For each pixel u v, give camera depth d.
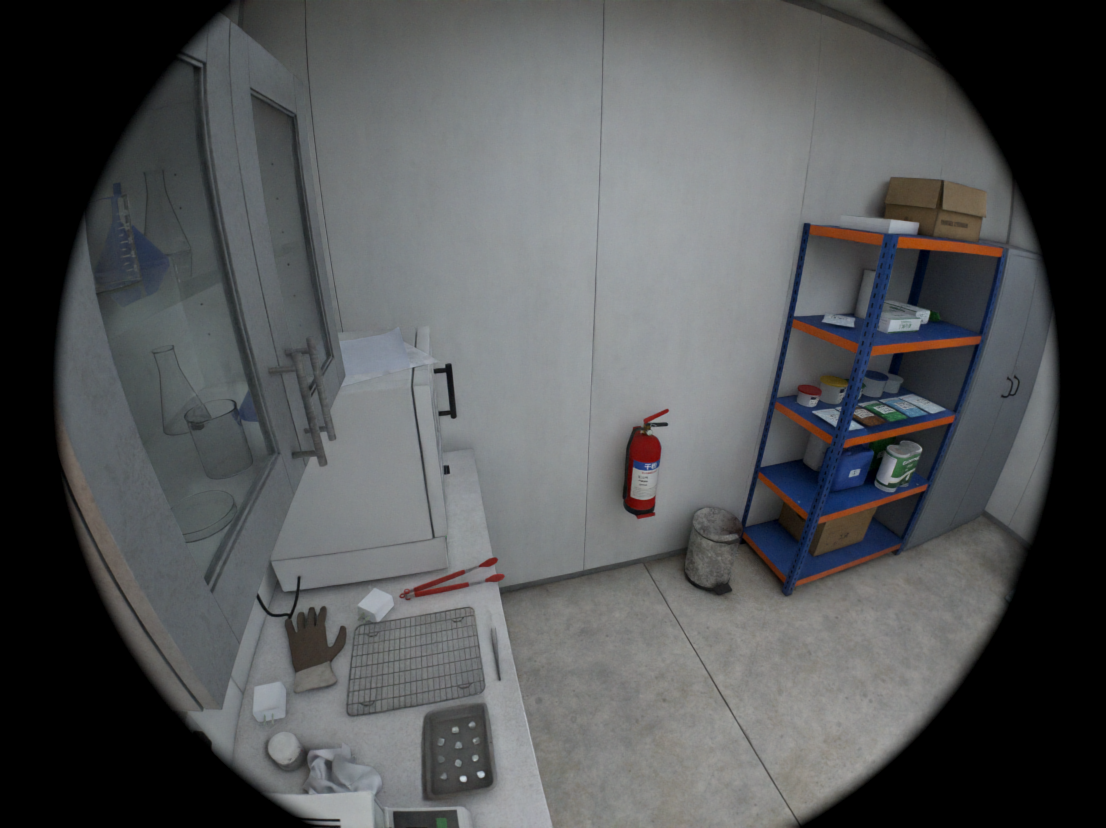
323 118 1.250
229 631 0.350
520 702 0.877
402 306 1.541
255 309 0.504
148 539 0.264
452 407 1.498
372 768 0.723
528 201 1.515
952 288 1.991
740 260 1.828
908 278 2.137
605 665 1.845
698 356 1.963
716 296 1.866
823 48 1.548
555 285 1.659
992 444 2.248
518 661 1.862
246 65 0.470
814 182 1.775
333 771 0.686
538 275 1.627
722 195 1.692
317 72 1.193
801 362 2.146
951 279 1.990
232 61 0.427
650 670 1.818
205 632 0.312
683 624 2.033
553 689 1.743
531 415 1.854
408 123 1.322
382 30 1.195
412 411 0.996
